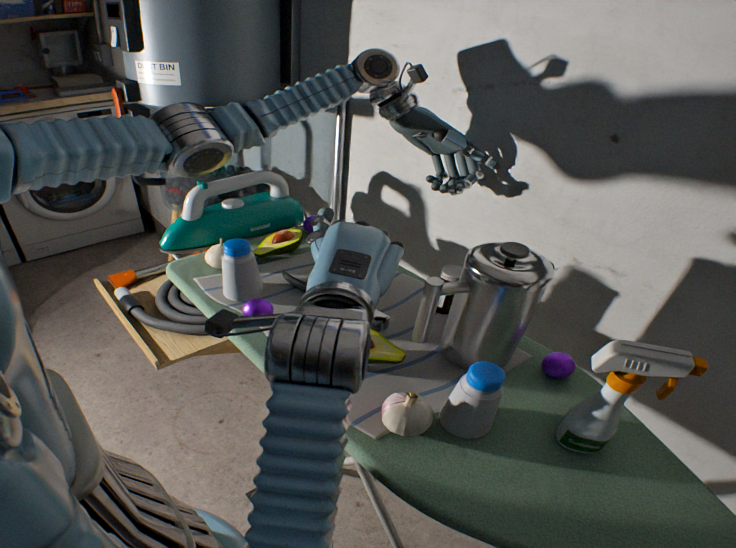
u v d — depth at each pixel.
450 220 0.886
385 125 0.904
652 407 0.721
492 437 0.530
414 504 0.461
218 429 1.445
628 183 0.611
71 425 0.454
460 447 0.516
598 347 0.756
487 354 0.591
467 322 0.571
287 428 0.315
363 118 0.941
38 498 0.174
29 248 2.135
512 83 0.672
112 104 2.003
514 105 0.686
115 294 1.321
